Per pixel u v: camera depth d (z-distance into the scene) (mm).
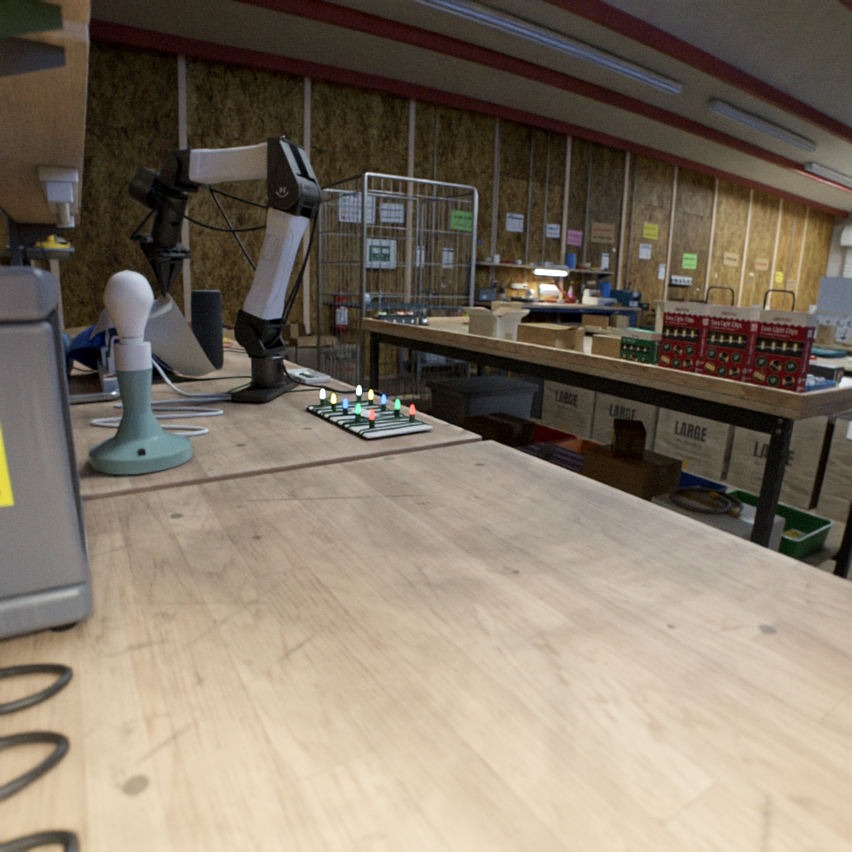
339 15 3931
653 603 398
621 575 438
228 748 259
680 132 6806
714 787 240
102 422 846
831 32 3928
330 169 5674
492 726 281
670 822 224
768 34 4013
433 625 369
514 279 7282
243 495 580
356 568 441
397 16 4087
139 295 612
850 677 313
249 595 395
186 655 325
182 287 5205
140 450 627
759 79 4874
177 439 683
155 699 287
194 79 4783
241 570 430
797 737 268
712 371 1546
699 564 456
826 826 221
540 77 5003
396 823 224
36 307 283
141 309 621
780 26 3882
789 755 257
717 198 9229
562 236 7523
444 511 557
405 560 457
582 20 4017
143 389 647
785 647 343
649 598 404
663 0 3639
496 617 380
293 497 580
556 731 277
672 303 1620
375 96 5718
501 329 2516
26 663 306
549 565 454
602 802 234
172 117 4773
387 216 6141
